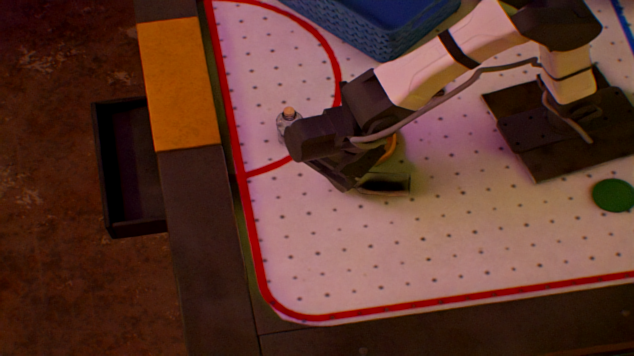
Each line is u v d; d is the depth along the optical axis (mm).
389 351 1438
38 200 2428
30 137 2508
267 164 1602
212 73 1682
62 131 2516
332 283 1509
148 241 2378
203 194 1554
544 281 1510
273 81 1674
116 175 1917
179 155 1586
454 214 1562
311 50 1703
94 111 1929
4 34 2652
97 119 1922
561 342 1444
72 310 2299
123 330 2277
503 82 1673
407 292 1503
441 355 1436
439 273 1517
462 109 1649
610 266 1521
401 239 1542
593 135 1616
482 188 1582
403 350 1439
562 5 1250
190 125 1606
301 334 1450
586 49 1350
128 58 2616
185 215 1538
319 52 1701
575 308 1468
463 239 1542
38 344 2262
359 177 1478
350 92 1331
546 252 1532
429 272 1517
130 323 2285
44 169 2467
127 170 1915
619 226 1552
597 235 1545
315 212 1564
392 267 1521
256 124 1636
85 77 2590
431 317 1462
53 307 2302
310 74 1681
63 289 2323
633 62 1691
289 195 1577
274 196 1576
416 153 1611
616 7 1743
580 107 1491
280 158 1607
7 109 2546
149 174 1898
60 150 2491
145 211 1868
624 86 1669
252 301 1474
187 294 1479
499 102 1645
